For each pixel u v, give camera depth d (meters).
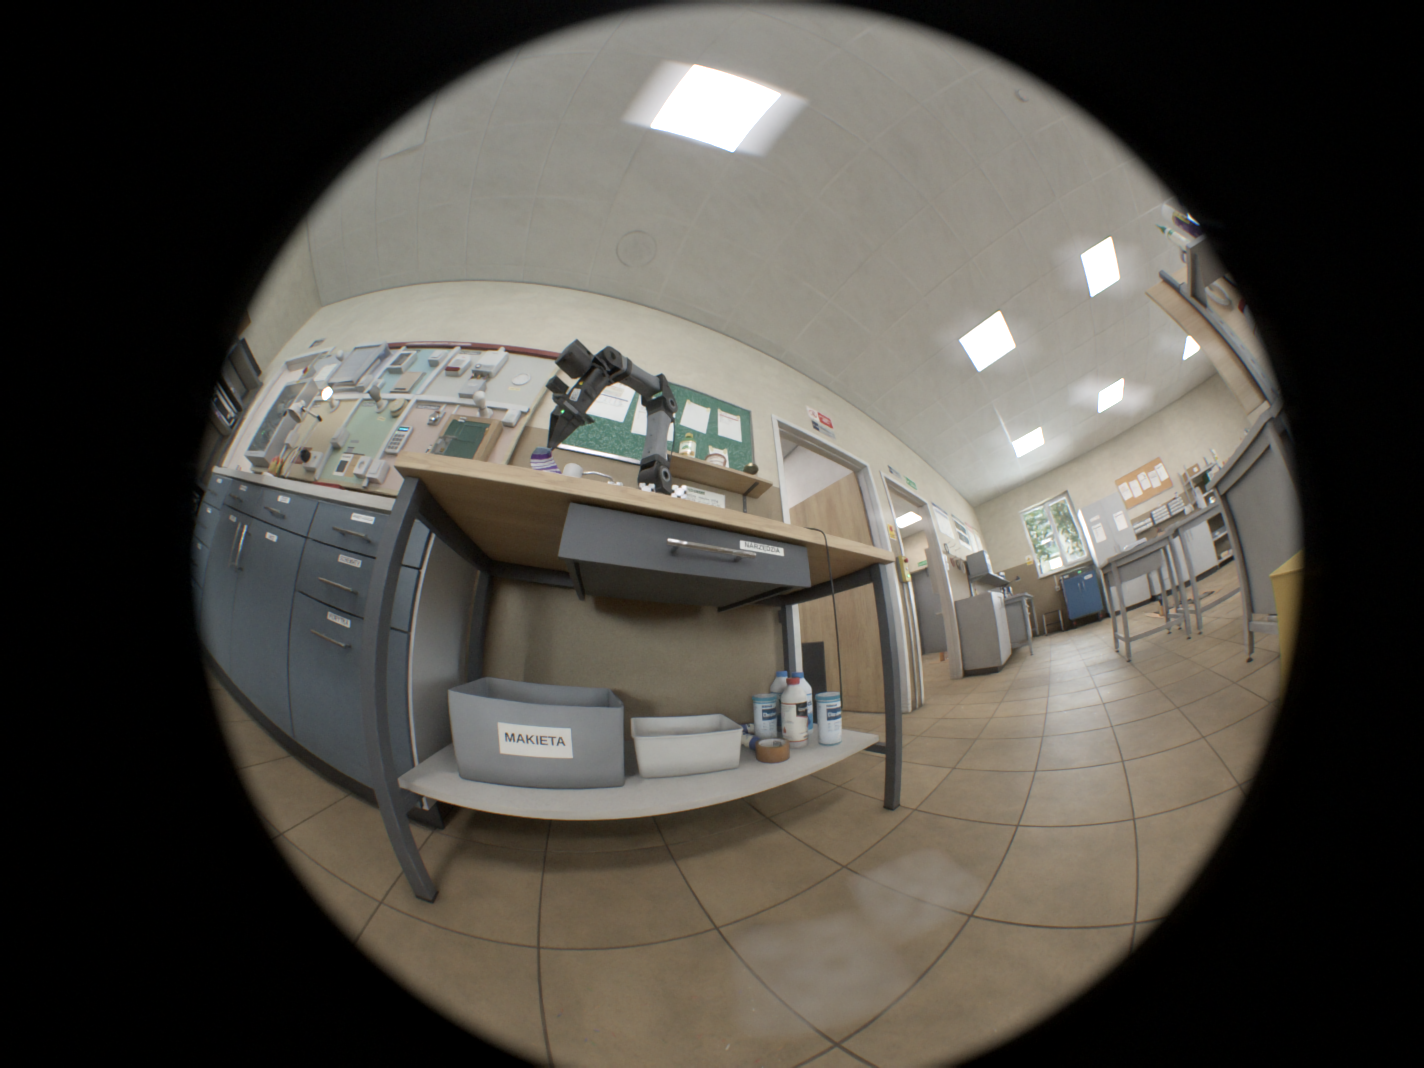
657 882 0.304
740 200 0.824
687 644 0.999
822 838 0.477
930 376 2.129
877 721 1.500
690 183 0.674
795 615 1.289
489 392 0.768
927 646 5.558
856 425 2.480
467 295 0.749
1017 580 3.607
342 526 0.197
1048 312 0.933
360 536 0.227
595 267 1.135
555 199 0.512
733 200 0.823
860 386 2.395
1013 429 2.546
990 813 0.339
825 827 0.527
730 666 1.054
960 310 1.359
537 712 0.395
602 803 0.350
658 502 0.472
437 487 0.298
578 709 0.446
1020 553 3.782
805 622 2.485
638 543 0.450
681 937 0.156
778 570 0.586
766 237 1.097
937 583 2.618
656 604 0.990
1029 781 0.368
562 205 0.580
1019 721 0.783
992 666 1.937
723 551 0.482
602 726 0.462
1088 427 1.948
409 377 0.496
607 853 0.370
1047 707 0.757
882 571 0.817
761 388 1.831
